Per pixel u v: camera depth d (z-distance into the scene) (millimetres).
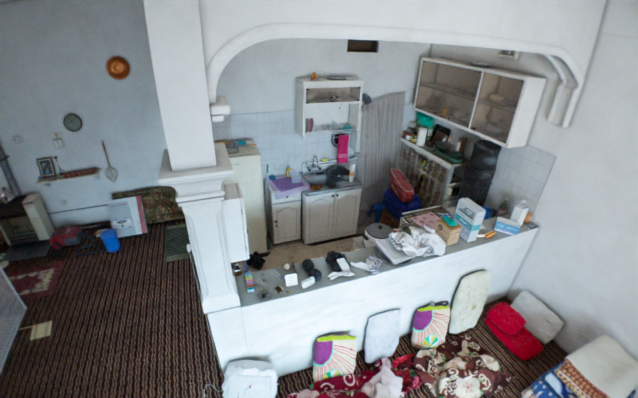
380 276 2430
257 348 2353
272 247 4278
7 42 3120
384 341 2730
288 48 3472
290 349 2506
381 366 2681
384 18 1568
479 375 2489
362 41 3875
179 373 2628
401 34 1634
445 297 2977
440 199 3887
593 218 2470
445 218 2720
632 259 2179
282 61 3522
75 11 3277
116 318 3102
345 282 2307
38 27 3194
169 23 1192
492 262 2983
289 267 2431
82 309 3163
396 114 4260
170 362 2716
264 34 1409
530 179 3023
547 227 2917
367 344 2698
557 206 2788
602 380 1919
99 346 2788
